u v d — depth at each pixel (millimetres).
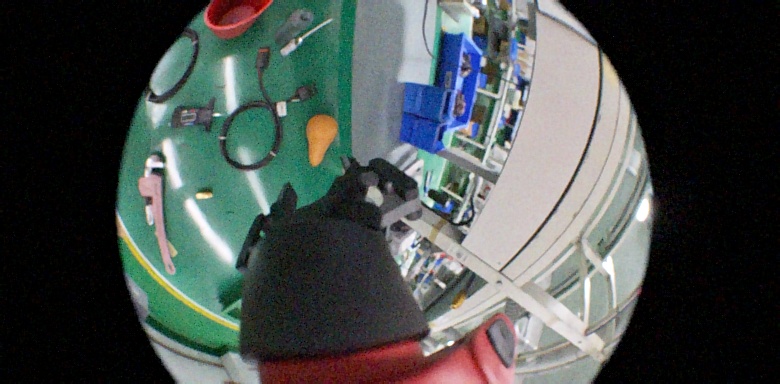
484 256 255
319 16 155
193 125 117
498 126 2489
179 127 92
